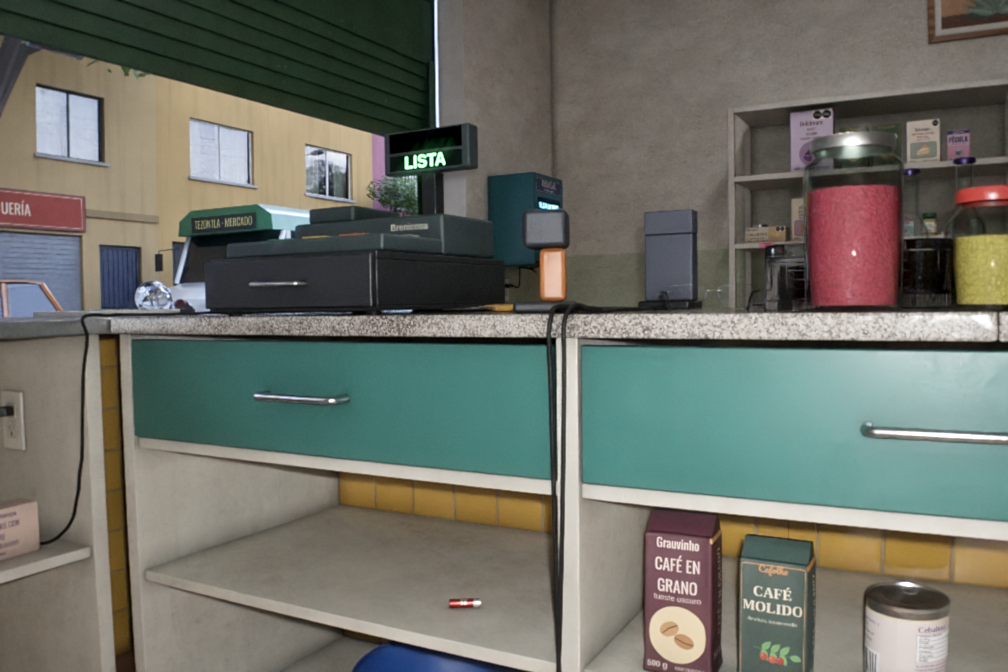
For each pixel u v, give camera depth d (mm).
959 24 3751
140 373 1454
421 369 1159
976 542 1330
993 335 803
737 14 4251
